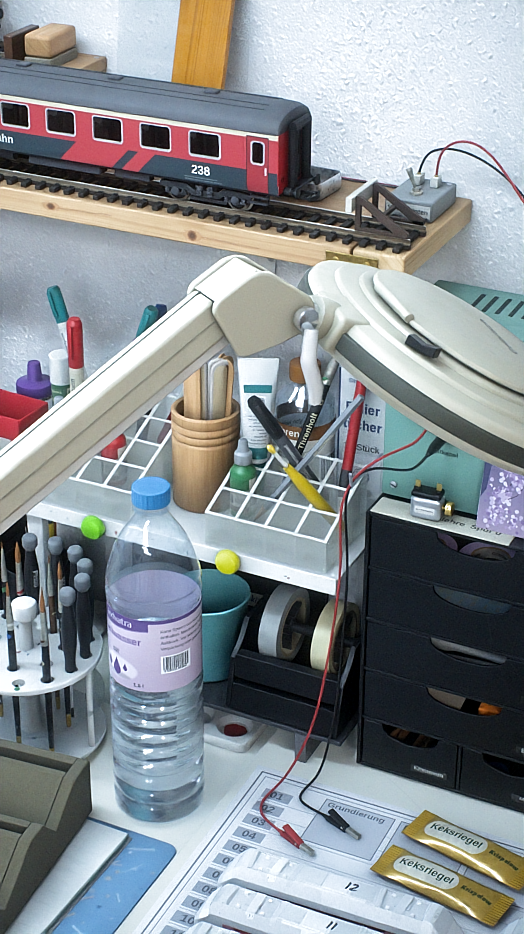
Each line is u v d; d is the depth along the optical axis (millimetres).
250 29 1542
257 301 980
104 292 1740
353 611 1640
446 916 1406
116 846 1533
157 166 1456
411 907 1408
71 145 1486
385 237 1404
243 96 1430
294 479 1535
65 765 1542
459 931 1411
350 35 1501
